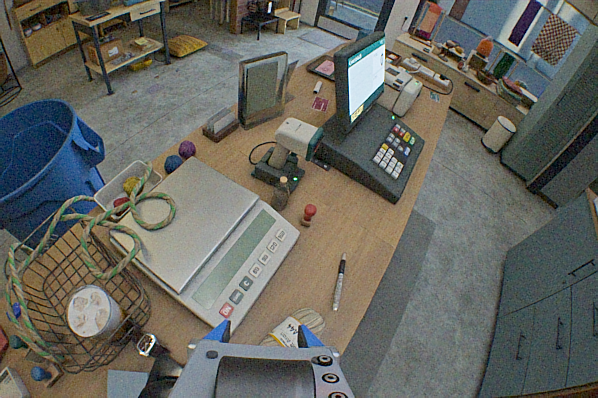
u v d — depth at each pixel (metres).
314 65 1.118
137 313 0.467
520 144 2.268
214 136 0.741
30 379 0.328
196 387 0.091
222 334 0.167
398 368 1.280
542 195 2.386
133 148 1.841
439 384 1.242
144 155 1.820
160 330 0.459
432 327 1.440
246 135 0.798
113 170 1.699
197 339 0.148
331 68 1.121
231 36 3.172
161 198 0.526
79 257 0.495
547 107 1.898
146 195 0.512
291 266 0.586
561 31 1.801
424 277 1.630
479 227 1.966
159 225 0.480
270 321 0.510
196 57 2.730
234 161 0.731
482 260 1.782
